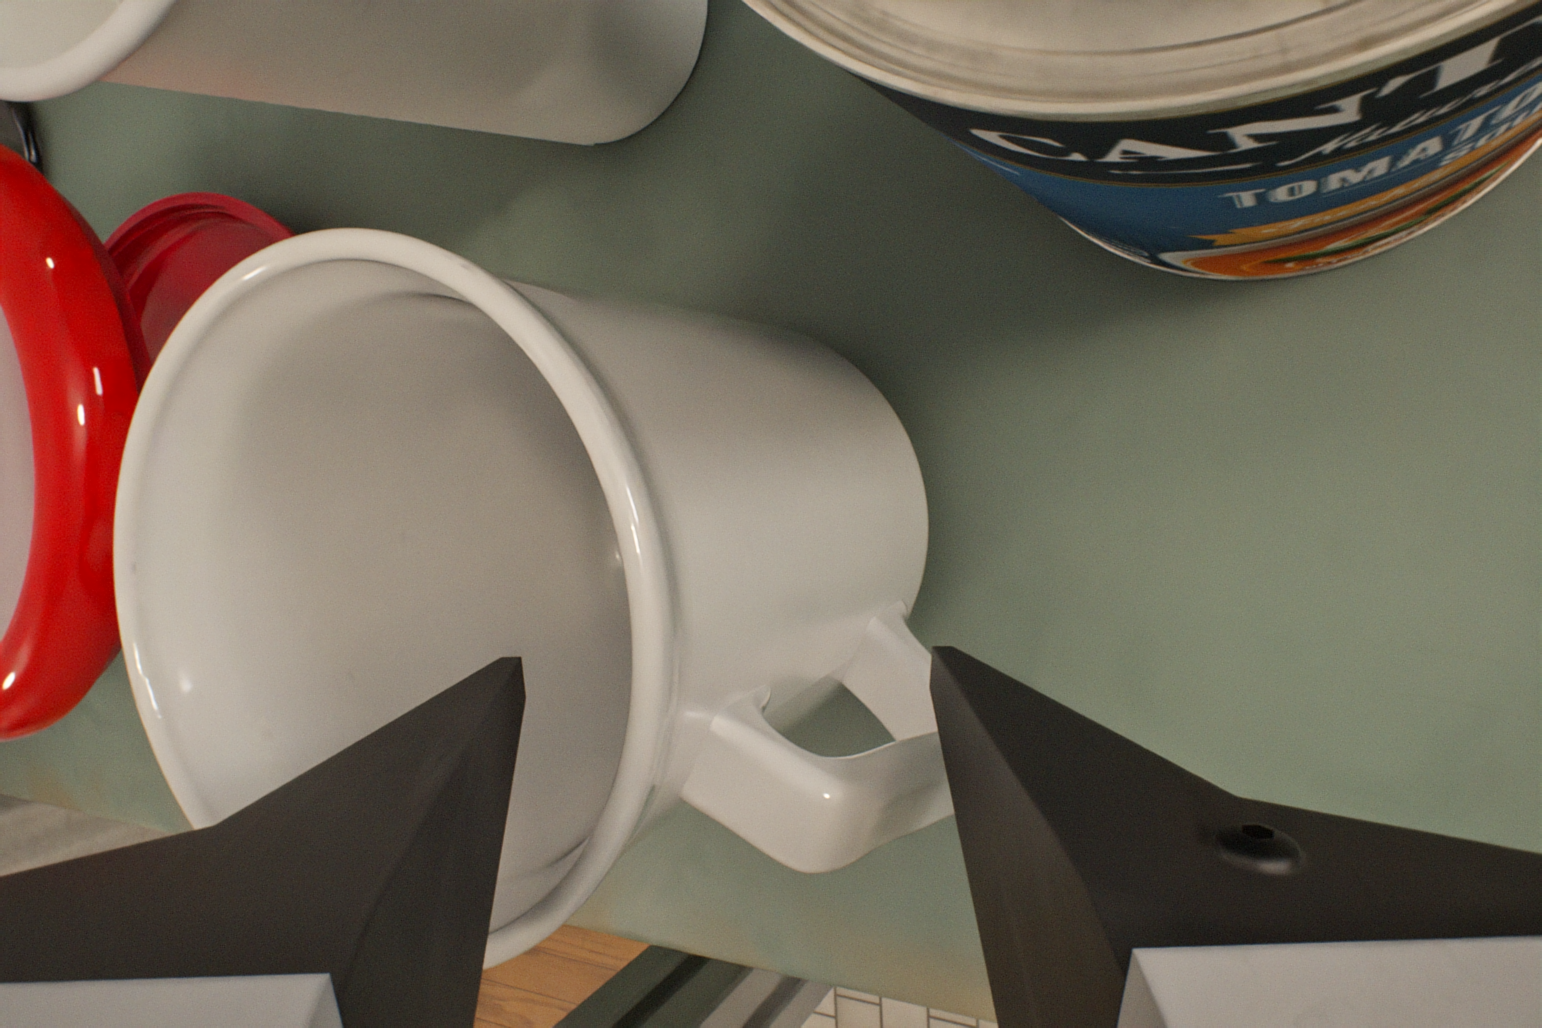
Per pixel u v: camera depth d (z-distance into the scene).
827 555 0.138
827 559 0.138
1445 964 0.065
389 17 0.137
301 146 0.257
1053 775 0.091
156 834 0.465
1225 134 0.072
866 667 0.158
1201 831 0.081
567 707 0.179
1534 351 0.148
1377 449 0.157
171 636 0.137
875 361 0.193
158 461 0.132
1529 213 0.146
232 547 0.143
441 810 0.090
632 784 0.099
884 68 0.075
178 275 0.274
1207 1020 0.061
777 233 0.200
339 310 0.127
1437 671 0.156
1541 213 0.146
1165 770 0.092
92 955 0.069
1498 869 0.075
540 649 0.187
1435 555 0.155
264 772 0.137
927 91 0.070
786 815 0.112
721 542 0.113
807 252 0.198
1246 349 0.164
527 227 0.227
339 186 0.253
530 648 0.185
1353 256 0.152
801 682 0.140
